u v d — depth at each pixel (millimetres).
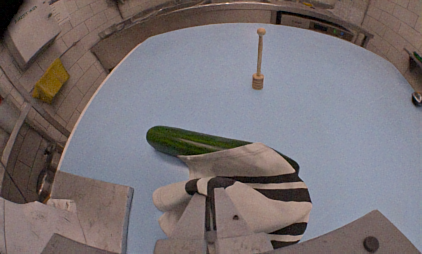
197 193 90
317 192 163
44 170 398
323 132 200
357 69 298
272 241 137
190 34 412
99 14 555
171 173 182
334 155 183
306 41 362
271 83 251
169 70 294
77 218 136
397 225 122
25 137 263
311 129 203
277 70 271
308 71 272
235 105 228
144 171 185
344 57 327
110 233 134
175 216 143
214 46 337
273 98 232
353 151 184
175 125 216
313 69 277
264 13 651
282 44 338
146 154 197
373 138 192
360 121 209
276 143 195
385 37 579
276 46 330
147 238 145
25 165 267
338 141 192
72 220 123
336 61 307
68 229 105
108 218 143
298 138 197
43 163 409
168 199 97
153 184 176
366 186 158
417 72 394
